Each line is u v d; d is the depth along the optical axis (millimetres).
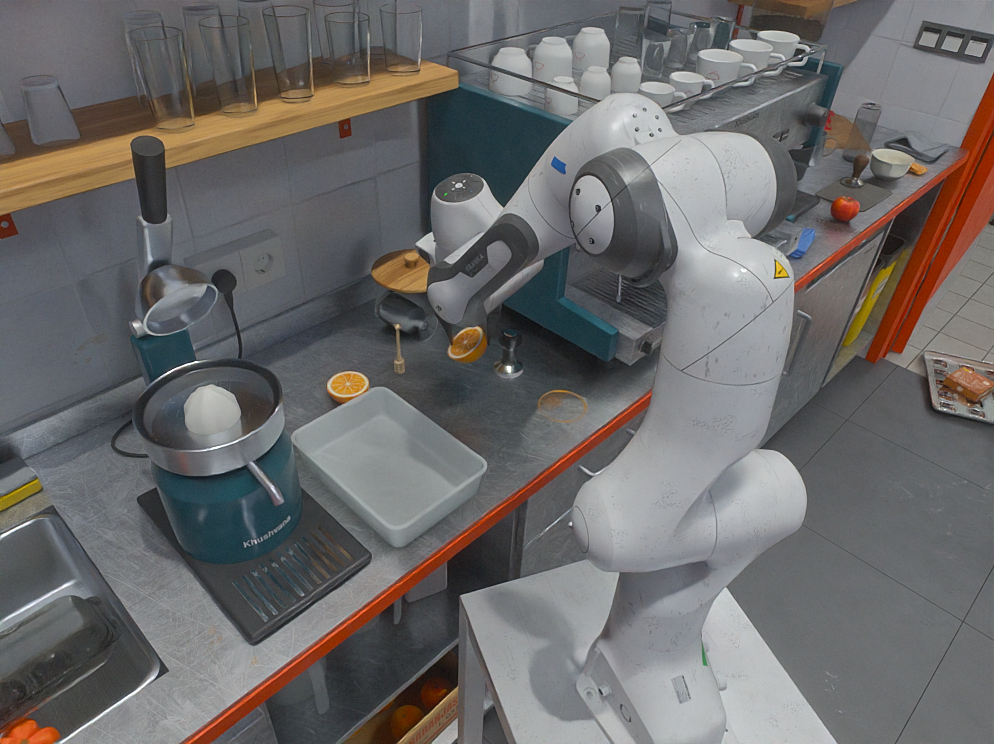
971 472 2520
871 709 1850
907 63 2460
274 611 974
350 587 1034
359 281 1561
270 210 1336
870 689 1892
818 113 1515
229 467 927
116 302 1208
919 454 2583
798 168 2142
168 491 959
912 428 2689
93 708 1050
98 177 884
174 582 1032
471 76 1453
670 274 636
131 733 868
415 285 1397
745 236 627
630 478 718
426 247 1140
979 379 2850
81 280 1150
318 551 1053
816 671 1927
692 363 636
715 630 1044
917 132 2456
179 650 952
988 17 2254
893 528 2315
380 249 1579
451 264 945
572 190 651
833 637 2007
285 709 1282
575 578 1106
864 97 2598
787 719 946
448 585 1492
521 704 951
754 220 654
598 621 1050
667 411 679
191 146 948
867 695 1879
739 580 2144
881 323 2898
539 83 1251
